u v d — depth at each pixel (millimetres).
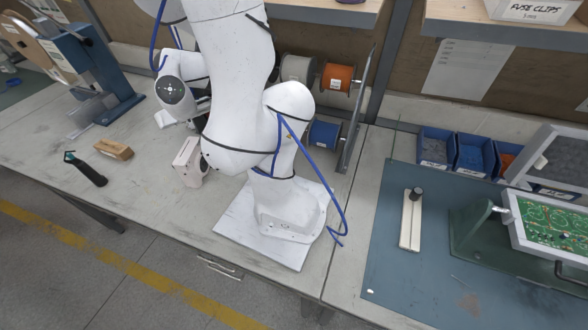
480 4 542
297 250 633
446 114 883
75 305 1371
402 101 909
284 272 609
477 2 551
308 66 744
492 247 626
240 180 806
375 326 538
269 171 514
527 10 452
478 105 853
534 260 602
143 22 1134
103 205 756
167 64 601
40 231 1680
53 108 1108
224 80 346
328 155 870
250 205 727
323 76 750
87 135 978
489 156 792
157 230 696
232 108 362
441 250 632
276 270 613
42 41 826
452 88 841
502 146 821
